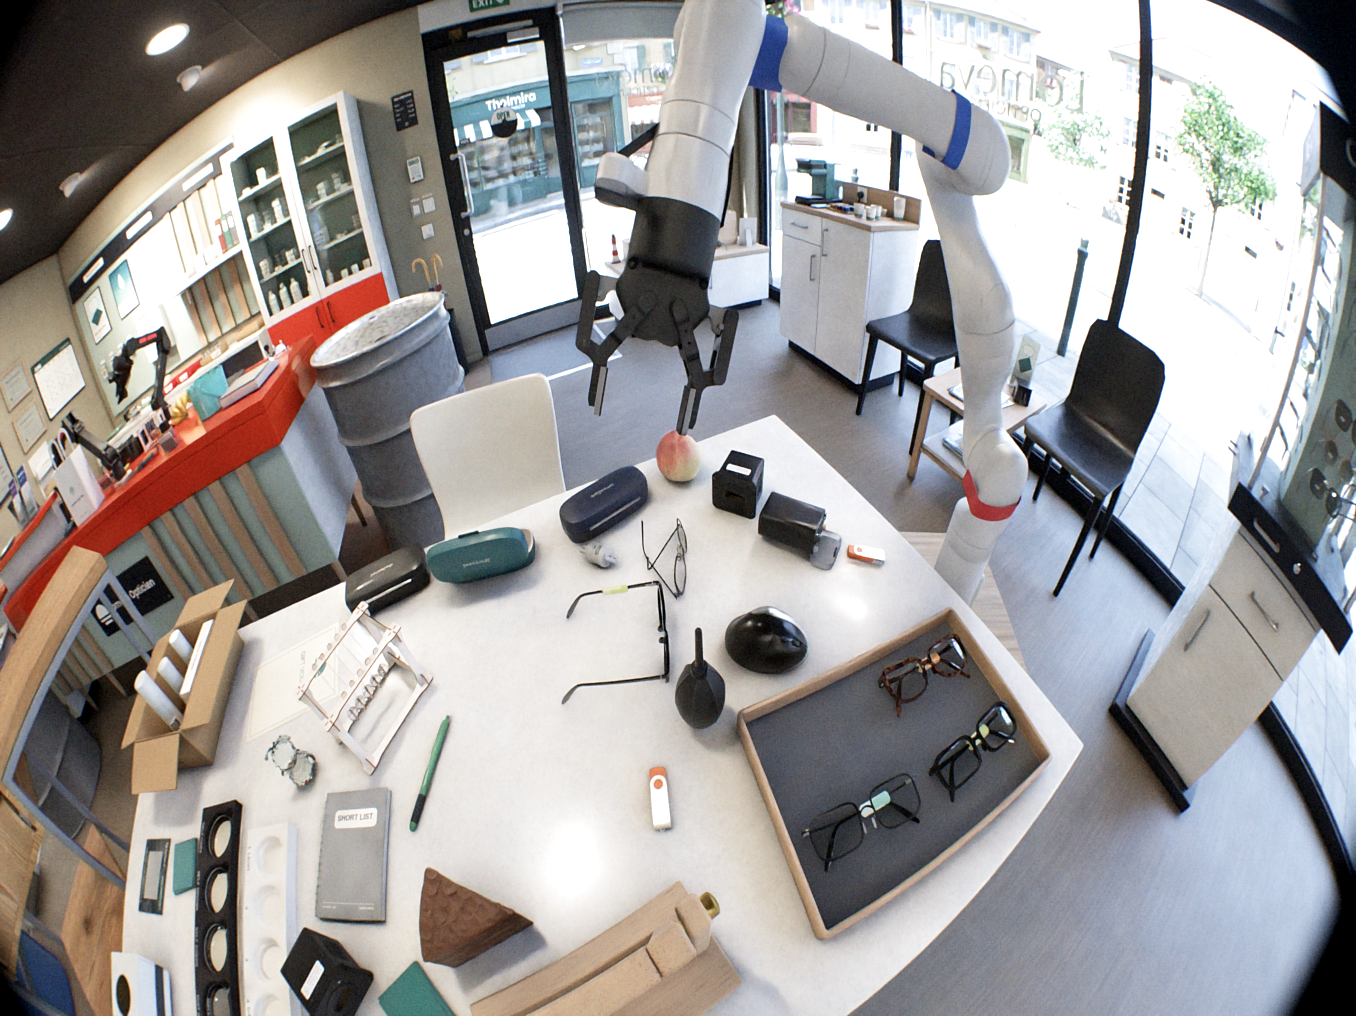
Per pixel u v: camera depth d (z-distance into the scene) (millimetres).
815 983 299
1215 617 594
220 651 507
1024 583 1439
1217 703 565
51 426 1178
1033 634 1279
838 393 2544
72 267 1184
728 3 253
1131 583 1298
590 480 2168
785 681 534
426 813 442
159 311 1883
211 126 1584
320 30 1588
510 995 297
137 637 1168
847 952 313
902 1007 659
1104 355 1228
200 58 953
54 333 1133
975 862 337
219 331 2296
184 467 1062
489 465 1230
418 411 1108
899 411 2363
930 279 2023
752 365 2876
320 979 246
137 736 373
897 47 1726
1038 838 827
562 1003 120
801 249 2490
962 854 348
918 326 2083
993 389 516
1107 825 755
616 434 2432
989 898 772
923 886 338
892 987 700
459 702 550
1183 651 712
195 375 2052
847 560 658
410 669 570
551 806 451
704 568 679
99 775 901
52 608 375
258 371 1258
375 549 1971
